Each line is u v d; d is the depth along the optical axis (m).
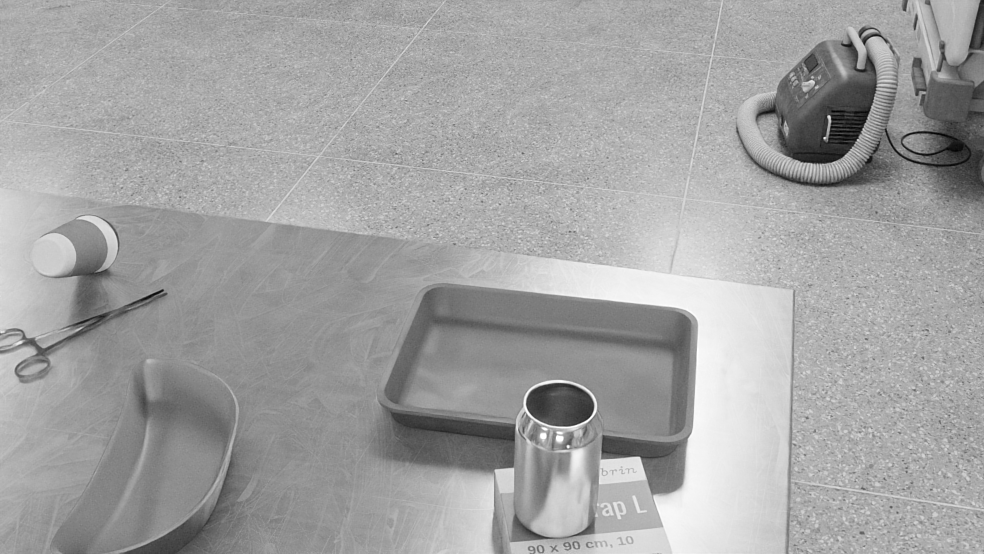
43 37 4.267
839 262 2.924
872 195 3.229
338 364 1.119
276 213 3.131
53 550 0.851
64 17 4.451
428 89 3.848
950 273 2.881
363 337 1.158
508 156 3.426
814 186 3.273
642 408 1.059
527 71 3.982
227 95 3.805
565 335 1.157
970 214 3.139
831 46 3.399
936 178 3.319
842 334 2.656
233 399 1.006
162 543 0.879
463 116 3.666
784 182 3.293
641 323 1.149
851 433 2.358
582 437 0.811
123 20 4.418
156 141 3.510
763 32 4.318
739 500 0.960
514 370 1.107
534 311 1.166
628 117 3.664
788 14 4.490
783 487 0.974
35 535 0.922
